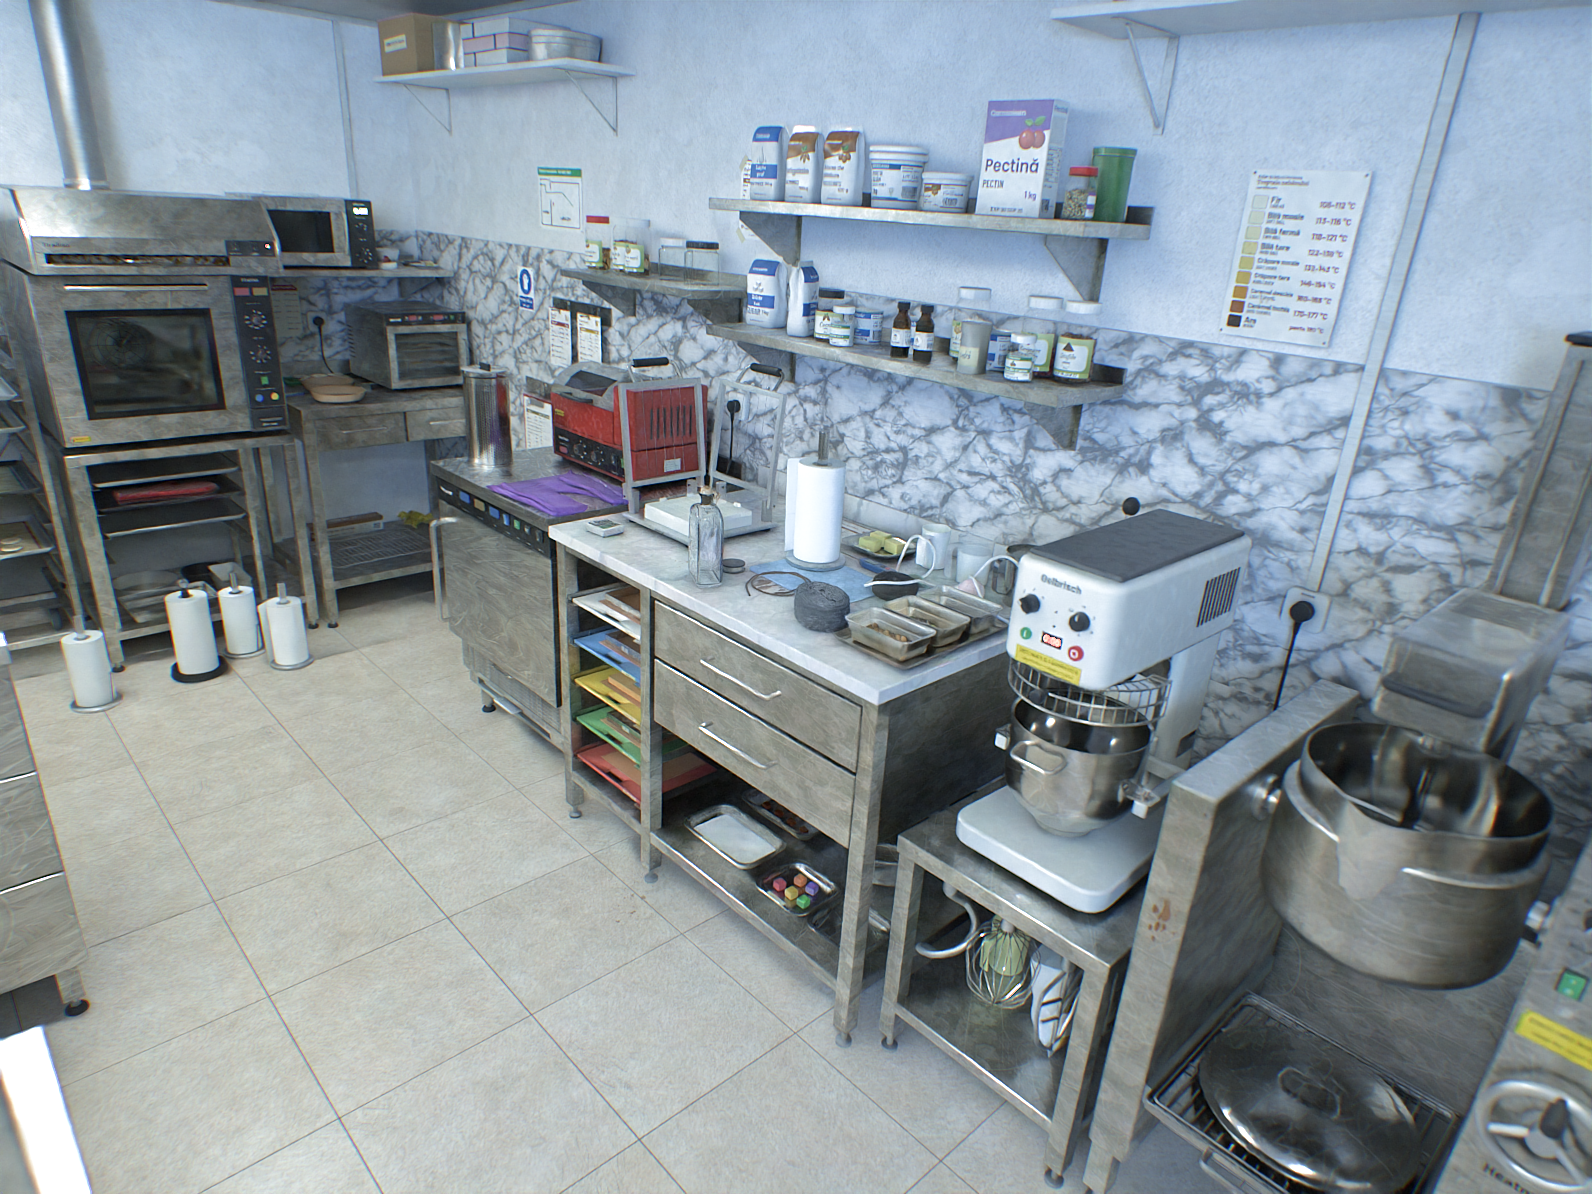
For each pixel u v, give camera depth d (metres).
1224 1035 1.797
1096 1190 1.846
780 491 2.992
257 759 3.120
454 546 3.161
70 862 2.612
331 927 2.444
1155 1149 1.995
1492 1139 1.272
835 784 1.994
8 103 3.389
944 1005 2.121
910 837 1.981
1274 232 1.836
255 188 3.962
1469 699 1.294
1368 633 1.882
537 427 3.953
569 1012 2.237
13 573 3.819
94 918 2.424
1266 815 1.646
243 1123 1.928
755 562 2.426
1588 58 1.478
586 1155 1.908
